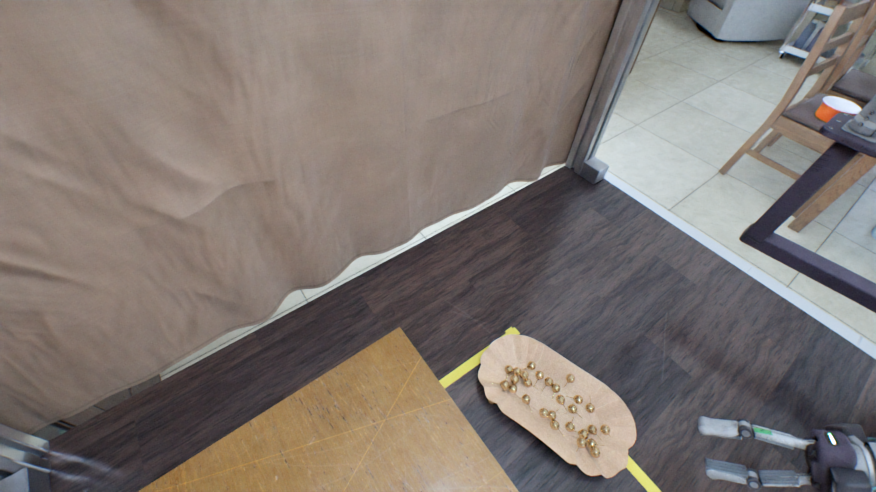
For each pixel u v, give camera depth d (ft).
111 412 1.506
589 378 1.610
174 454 1.418
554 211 2.386
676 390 1.653
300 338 1.749
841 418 1.599
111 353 1.403
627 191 2.562
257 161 1.302
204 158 1.212
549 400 1.599
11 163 0.908
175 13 0.932
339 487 1.365
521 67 1.830
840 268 1.546
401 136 1.624
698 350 1.785
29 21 0.773
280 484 1.364
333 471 1.397
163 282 1.374
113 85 0.926
